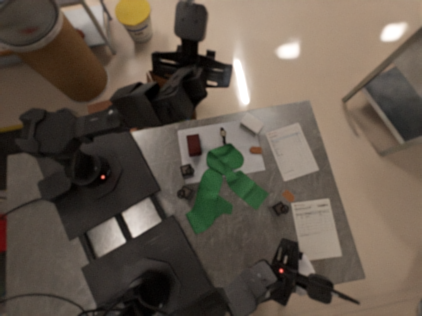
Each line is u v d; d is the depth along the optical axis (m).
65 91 1.719
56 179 0.802
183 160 0.892
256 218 0.840
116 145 0.883
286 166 0.879
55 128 0.452
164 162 0.892
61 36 1.344
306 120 0.920
